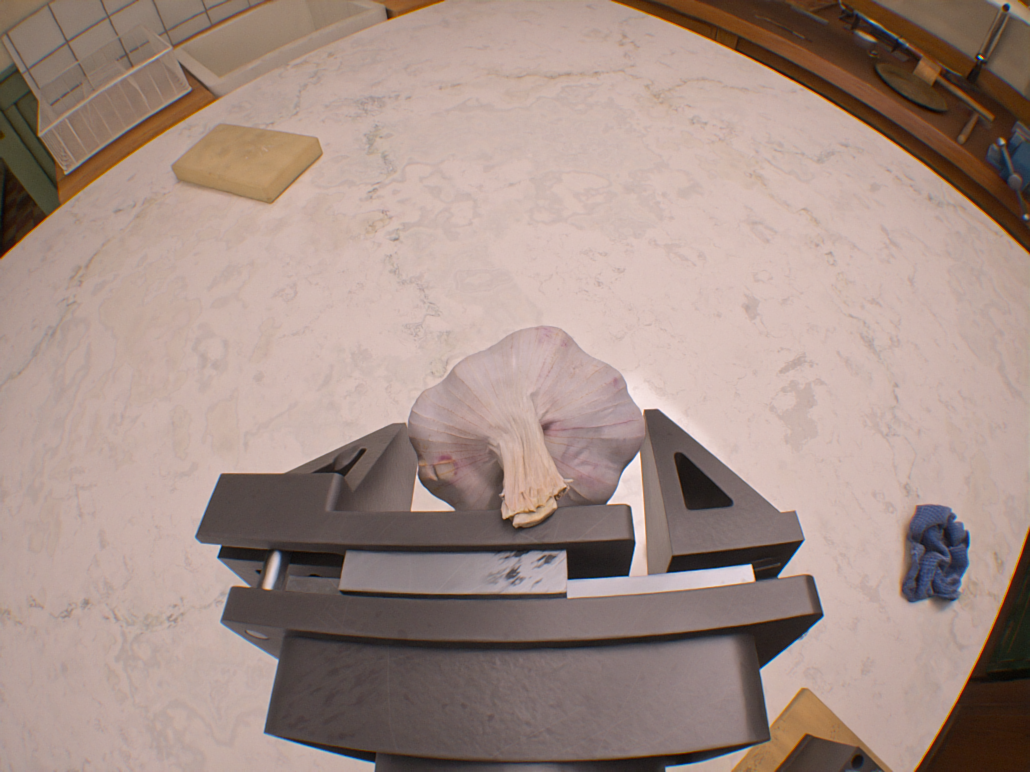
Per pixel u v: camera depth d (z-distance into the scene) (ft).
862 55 2.903
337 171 1.914
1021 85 2.619
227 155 1.894
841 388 1.376
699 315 1.512
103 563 1.165
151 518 1.237
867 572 1.110
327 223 1.760
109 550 1.185
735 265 1.611
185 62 2.970
